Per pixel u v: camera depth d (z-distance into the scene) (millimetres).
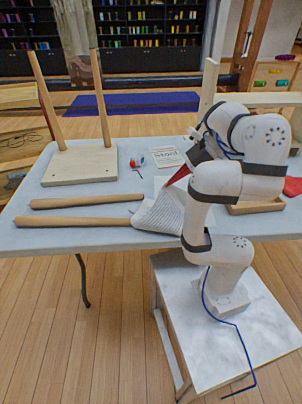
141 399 904
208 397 906
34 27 5486
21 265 1404
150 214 642
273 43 6959
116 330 1105
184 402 694
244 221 703
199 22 5636
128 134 2943
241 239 494
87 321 1139
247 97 907
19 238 662
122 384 942
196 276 719
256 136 359
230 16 6419
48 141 1700
